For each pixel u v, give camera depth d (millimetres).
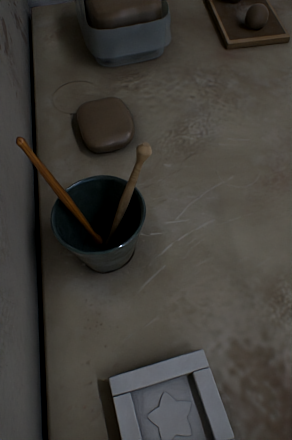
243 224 509
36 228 545
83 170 572
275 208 521
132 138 585
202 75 686
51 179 393
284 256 481
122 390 380
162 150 589
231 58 709
